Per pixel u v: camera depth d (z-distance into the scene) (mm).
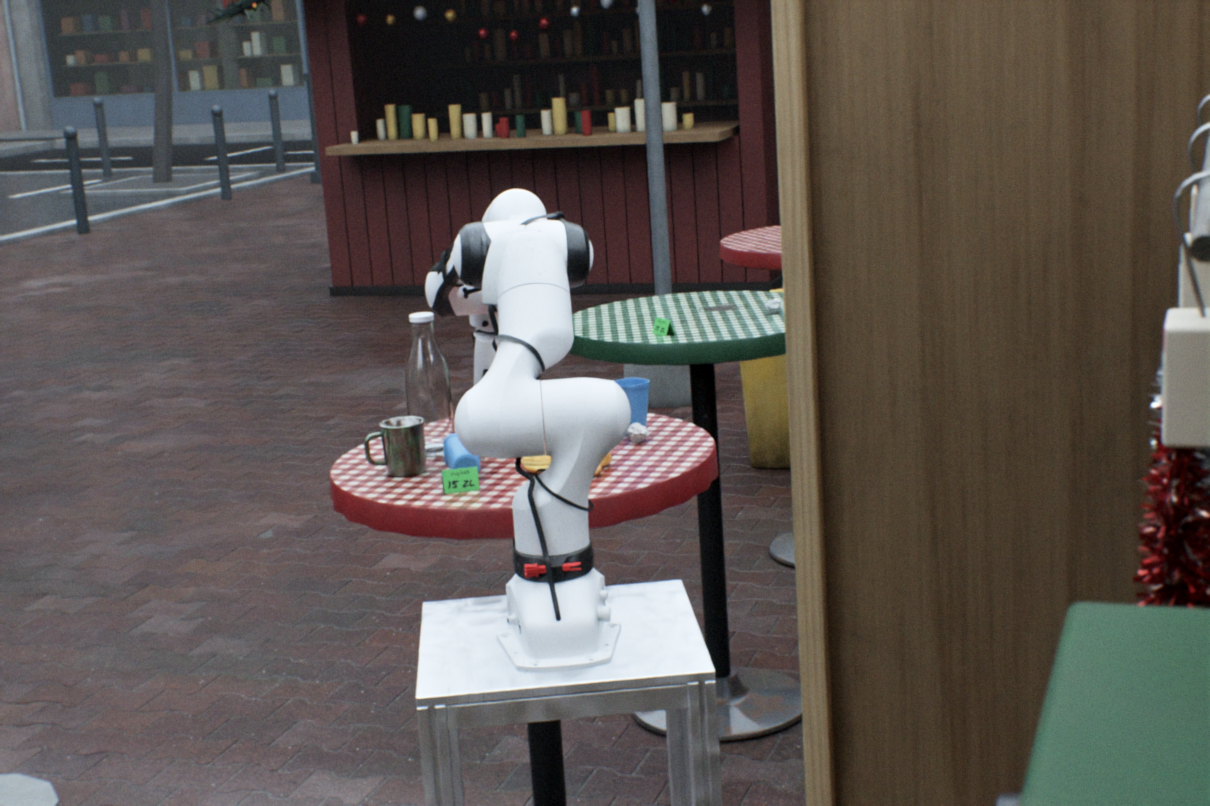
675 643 2632
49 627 5781
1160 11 1474
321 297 11975
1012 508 1609
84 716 5019
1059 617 1618
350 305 11578
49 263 14595
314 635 5528
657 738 4592
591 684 2513
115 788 4535
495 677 2550
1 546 6719
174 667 5340
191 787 4506
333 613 5713
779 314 4475
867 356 1621
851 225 1598
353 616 5671
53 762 4724
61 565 6430
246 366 9805
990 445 1602
